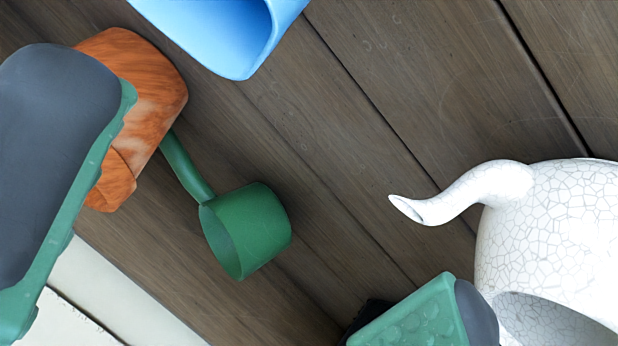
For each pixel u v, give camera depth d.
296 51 0.364
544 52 0.264
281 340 0.710
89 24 0.492
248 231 0.501
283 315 0.716
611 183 0.256
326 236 0.561
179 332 0.665
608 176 0.260
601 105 0.269
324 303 0.725
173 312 0.630
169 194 0.639
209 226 0.553
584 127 0.285
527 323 0.330
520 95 0.291
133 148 0.428
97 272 0.615
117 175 0.414
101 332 0.602
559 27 0.250
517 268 0.259
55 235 0.051
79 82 0.062
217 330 0.658
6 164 0.051
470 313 0.093
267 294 0.705
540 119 0.296
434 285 0.097
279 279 0.718
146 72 0.441
